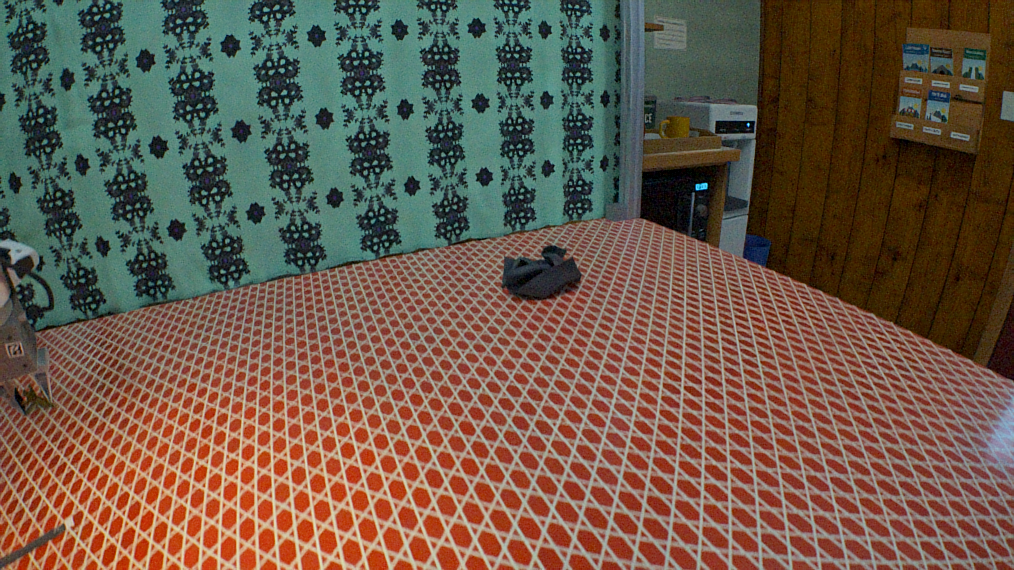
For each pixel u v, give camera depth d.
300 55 0.711
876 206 1.813
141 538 0.288
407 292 0.751
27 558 0.233
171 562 0.274
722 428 0.422
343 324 0.653
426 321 0.657
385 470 0.391
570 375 0.524
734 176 1.928
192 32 0.613
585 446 0.416
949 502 0.281
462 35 0.833
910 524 0.274
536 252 0.903
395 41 0.778
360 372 0.539
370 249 0.893
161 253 0.714
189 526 0.310
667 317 0.640
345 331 0.633
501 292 0.739
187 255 0.732
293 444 0.418
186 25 0.602
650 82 1.938
